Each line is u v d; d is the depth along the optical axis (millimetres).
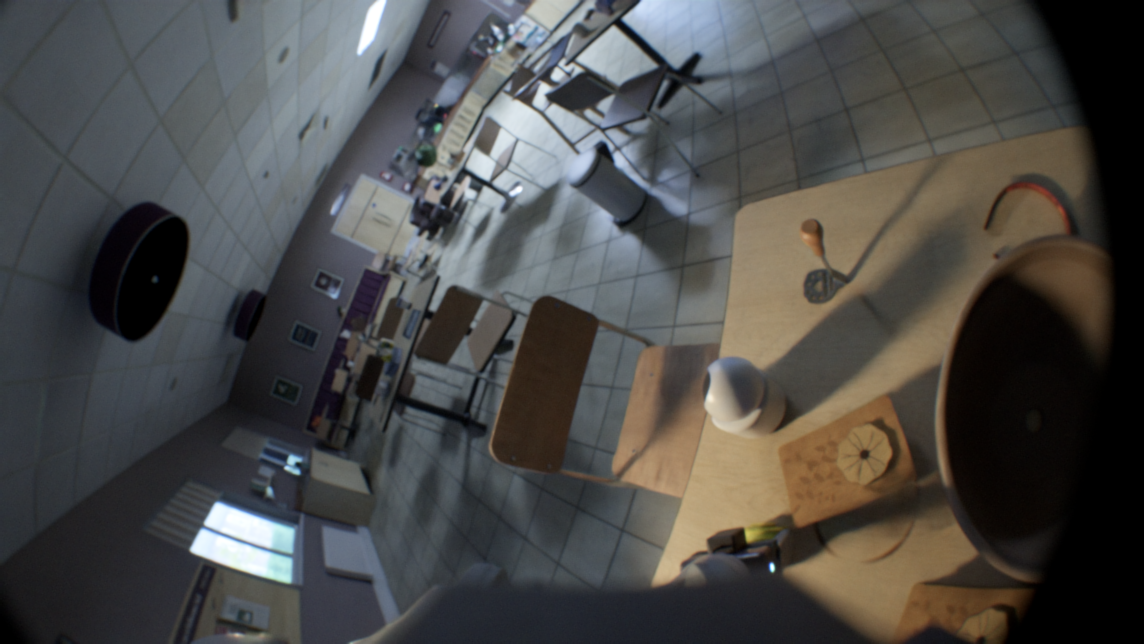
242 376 6718
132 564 1187
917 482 199
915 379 245
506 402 860
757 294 497
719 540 269
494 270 3684
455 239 5769
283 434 6378
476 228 4942
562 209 2932
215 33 1509
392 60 7956
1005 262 119
